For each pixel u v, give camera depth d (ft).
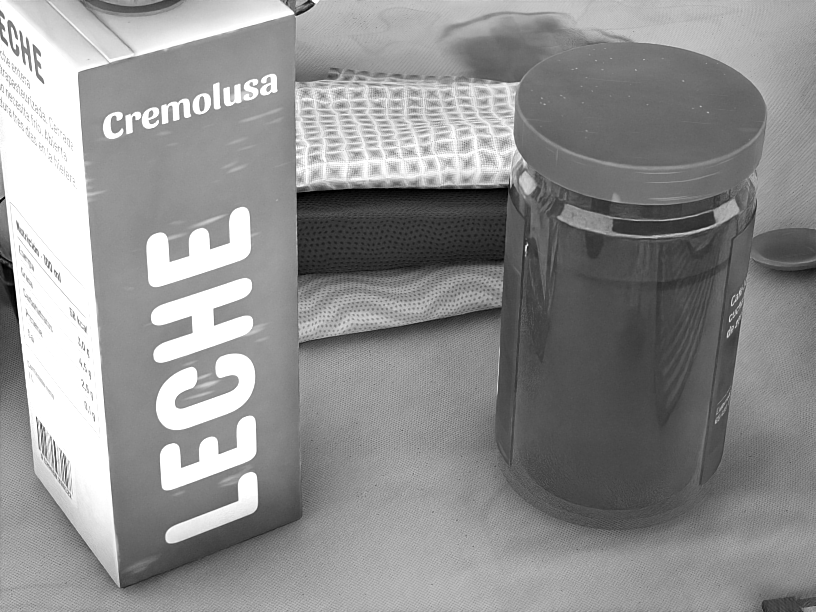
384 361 2.665
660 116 2.191
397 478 2.478
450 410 2.588
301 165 2.852
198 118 2.030
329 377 2.636
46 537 2.383
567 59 2.289
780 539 2.402
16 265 2.272
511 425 2.396
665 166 2.111
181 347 2.168
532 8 3.467
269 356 2.246
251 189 2.112
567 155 2.135
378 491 2.458
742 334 2.731
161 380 2.177
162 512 2.279
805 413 2.597
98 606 2.291
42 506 2.422
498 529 2.406
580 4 3.485
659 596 2.320
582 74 2.262
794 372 2.664
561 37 3.383
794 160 3.084
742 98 2.226
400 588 2.322
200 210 2.089
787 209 2.975
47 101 2.022
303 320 2.672
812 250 2.867
